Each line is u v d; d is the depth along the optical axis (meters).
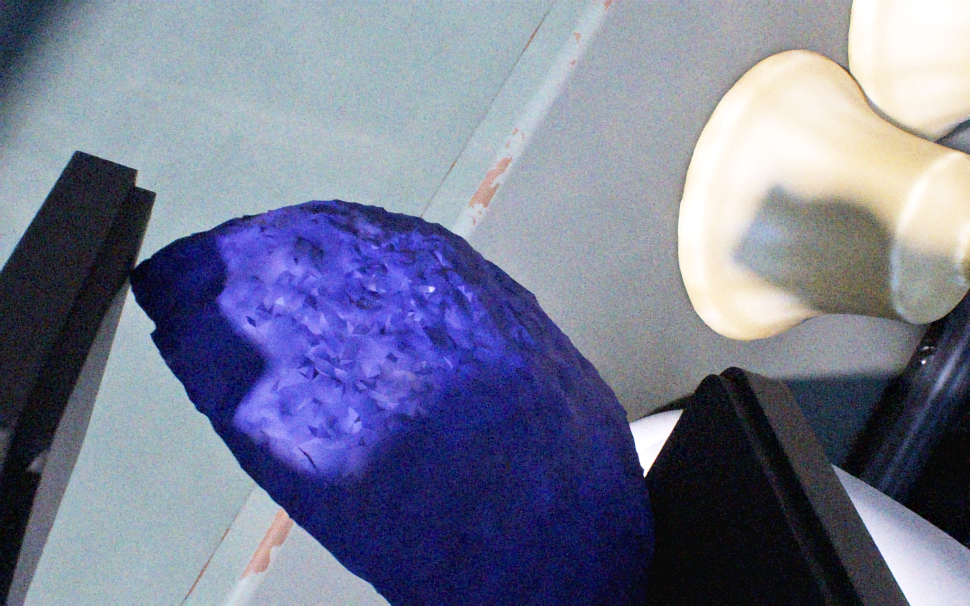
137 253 0.095
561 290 0.272
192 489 0.282
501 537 0.083
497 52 0.290
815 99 0.291
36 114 0.465
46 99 0.466
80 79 0.454
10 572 0.067
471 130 0.281
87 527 0.303
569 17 0.258
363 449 0.078
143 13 0.446
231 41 0.386
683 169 0.288
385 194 0.291
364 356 0.081
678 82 0.278
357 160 0.306
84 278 0.076
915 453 0.377
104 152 0.407
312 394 0.079
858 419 0.382
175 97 0.392
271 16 0.377
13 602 0.075
